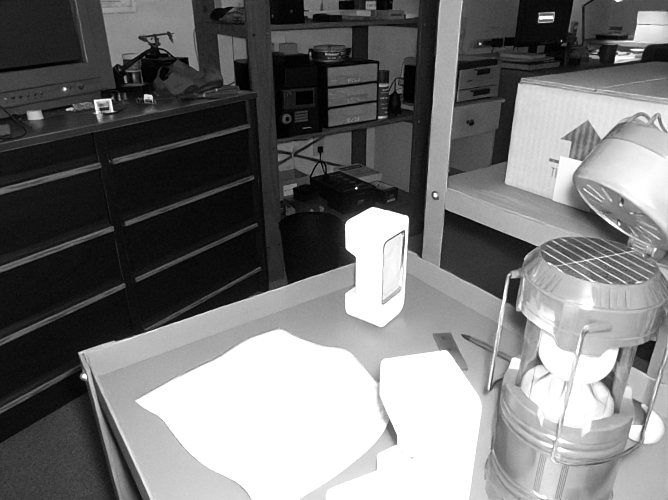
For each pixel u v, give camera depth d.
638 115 0.294
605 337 0.291
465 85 2.624
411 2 2.807
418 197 2.616
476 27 3.135
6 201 1.317
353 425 0.457
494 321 0.601
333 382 0.494
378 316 0.575
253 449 0.428
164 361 0.543
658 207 0.270
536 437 0.337
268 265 2.238
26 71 1.509
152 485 0.406
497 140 2.953
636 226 0.304
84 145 1.443
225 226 1.948
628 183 0.275
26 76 1.512
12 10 1.452
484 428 0.454
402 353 0.550
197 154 1.762
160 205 1.685
